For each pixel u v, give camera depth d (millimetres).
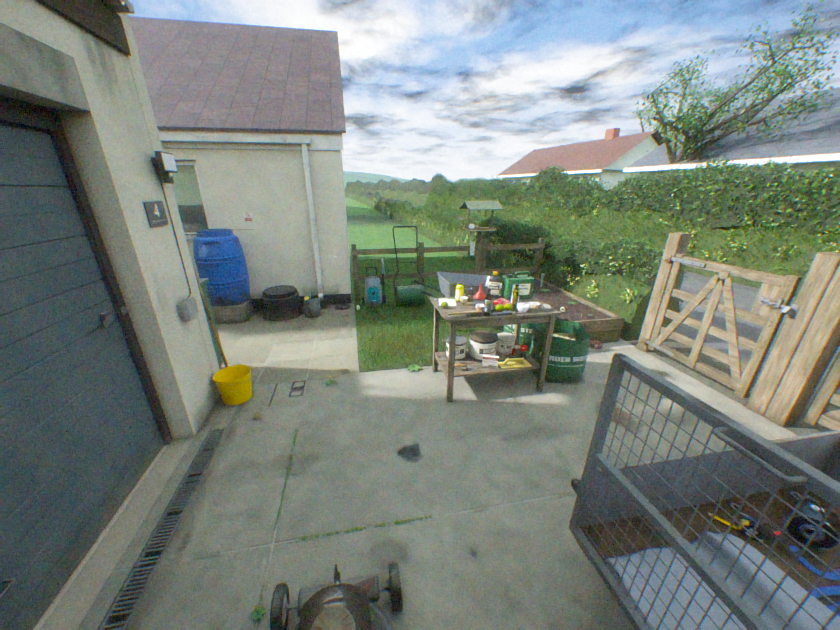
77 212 1733
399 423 2561
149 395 2191
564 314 4043
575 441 2372
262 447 2328
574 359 2966
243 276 4400
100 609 1433
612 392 1084
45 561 1431
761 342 2576
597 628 1364
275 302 4454
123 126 1887
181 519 1823
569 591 1490
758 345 2596
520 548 1669
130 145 1937
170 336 2210
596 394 2911
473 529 1763
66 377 1598
